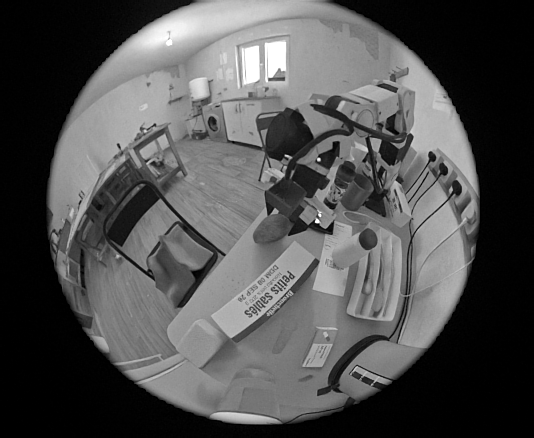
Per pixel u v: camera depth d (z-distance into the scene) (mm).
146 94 1194
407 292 129
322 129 111
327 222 196
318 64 788
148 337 339
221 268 239
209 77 1612
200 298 195
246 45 843
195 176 1610
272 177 246
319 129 112
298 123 124
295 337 146
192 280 424
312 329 152
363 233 164
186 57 1015
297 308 185
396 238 215
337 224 296
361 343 91
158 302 621
